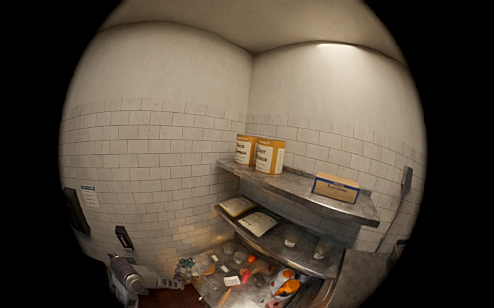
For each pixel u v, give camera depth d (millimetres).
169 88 568
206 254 848
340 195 350
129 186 462
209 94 771
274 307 257
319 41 465
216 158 912
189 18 386
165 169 649
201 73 687
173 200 707
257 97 945
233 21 490
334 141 533
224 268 722
